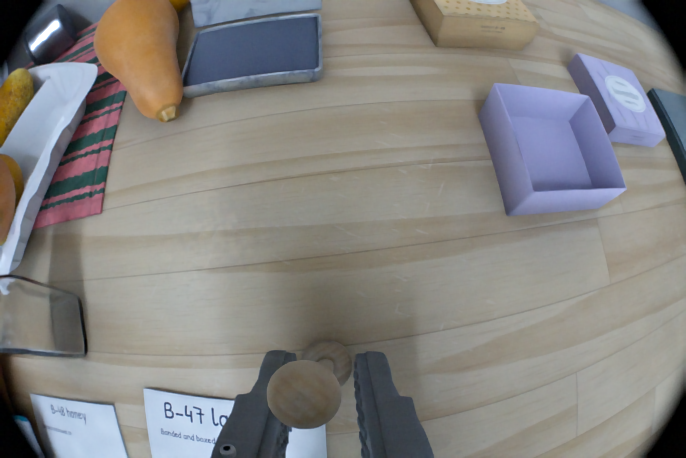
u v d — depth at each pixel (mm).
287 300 161
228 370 151
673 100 193
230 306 160
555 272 163
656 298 155
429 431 141
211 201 177
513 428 139
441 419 143
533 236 170
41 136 193
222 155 185
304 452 137
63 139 175
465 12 179
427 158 183
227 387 148
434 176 180
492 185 178
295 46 197
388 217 173
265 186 179
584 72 190
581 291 160
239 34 203
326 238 170
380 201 176
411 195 177
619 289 159
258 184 179
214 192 178
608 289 159
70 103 163
